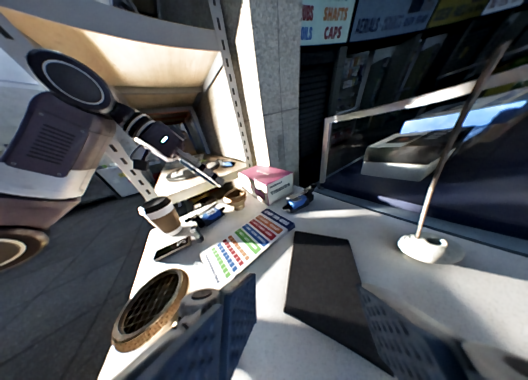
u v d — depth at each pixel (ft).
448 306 0.538
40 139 0.782
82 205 12.636
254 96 1.536
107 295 4.263
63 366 3.242
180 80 2.236
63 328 3.855
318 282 0.613
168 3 2.550
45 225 0.899
